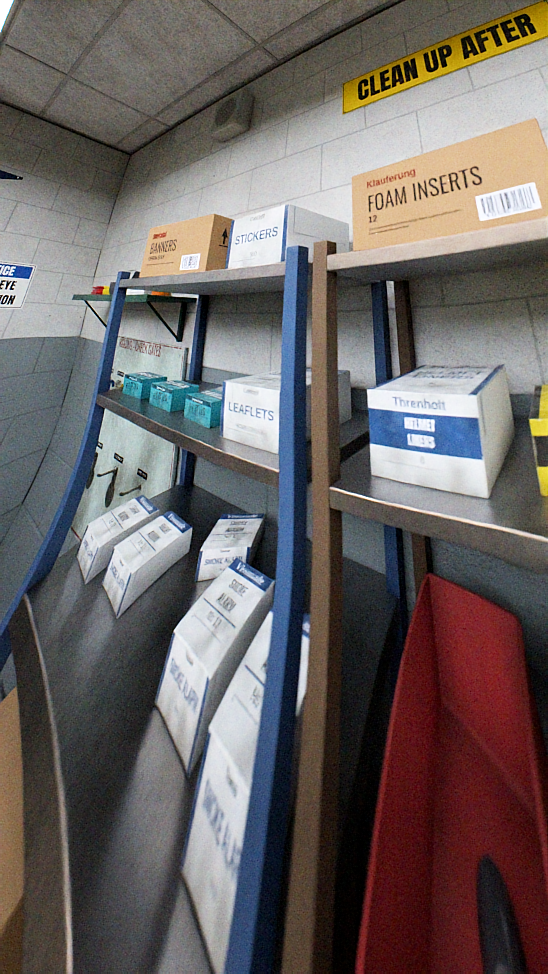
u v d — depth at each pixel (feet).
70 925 1.220
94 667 1.627
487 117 3.125
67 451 4.590
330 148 4.113
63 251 6.265
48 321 5.590
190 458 3.119
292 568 1.195
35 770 1.486
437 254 1.539
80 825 1.325
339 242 2.920
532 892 1.136
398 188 1.975
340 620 1.100
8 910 1.505
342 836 1.197
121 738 1.433
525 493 1.107
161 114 6.876
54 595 1.961
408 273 2.215
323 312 1.720
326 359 1.592
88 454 2.386
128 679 1.560
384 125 3.793
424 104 3.609
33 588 2.031
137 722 1.452
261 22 4.881
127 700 1.508
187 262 2.959
